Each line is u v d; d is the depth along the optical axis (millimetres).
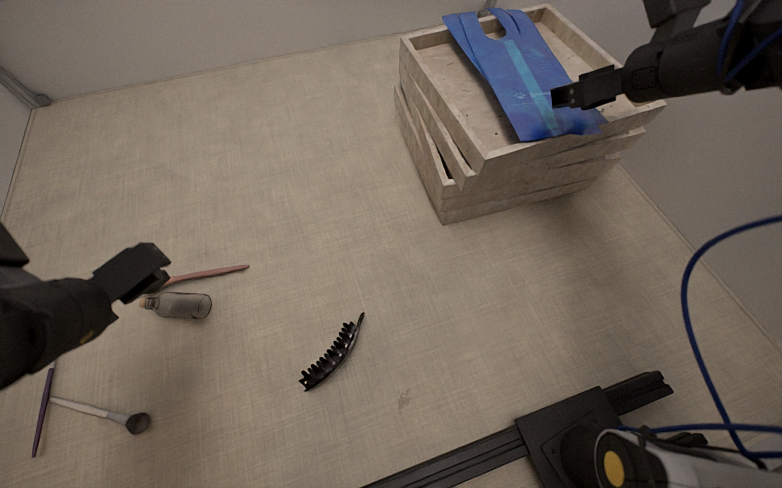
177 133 688
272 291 518
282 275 532
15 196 610
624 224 576
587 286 521
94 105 731
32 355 186
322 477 402
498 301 509
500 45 521
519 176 484
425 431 425
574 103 339
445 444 418
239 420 432
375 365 465
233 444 419
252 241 562
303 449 416
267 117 710
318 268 537
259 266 539
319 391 449
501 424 429
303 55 817
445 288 520
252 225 578
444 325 492
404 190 614
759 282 478
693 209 536
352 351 474
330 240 563
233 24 725
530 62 498
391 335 485
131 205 599
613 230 570
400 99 627
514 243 558
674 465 229
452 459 386
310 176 631
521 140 417
